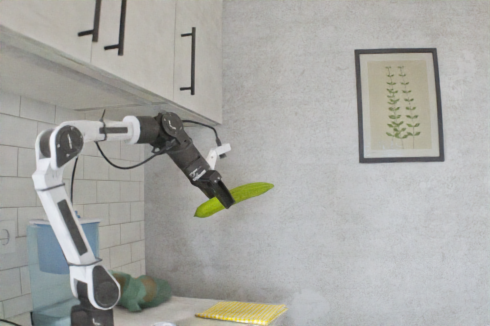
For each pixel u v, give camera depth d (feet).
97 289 2.464
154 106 3.988
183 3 4.061
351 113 4.914
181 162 3.080
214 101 4.984
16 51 2.107
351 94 4.923
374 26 4.885
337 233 4.888
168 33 3.725
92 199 4.367
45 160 2.397
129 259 5.078
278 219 5.068
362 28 4.921
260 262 5.095
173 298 4.021
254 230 5.132
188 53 4.198
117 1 2.853
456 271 4.511
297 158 5.047
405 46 4.783
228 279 5.182
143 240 5.455
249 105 5.223
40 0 2.051
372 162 4.750
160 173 5.471
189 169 3.097
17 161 3.274
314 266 4.933
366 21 4.911
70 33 2.343
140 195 5.419
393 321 4.663
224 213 5.235
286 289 5.000
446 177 4.603
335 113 4.960
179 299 3.988
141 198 5.443
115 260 4.762
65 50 2.306
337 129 4.946
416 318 4.596
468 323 4.426
